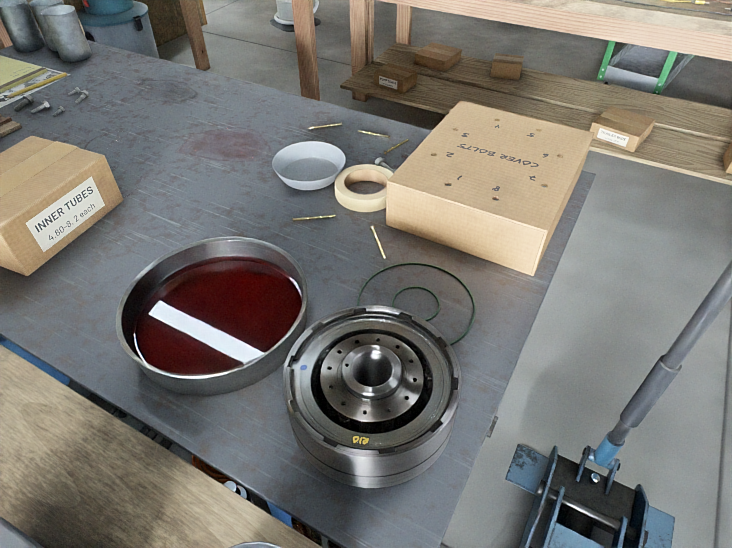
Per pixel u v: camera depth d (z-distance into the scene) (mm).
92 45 1354
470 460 536
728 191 2297
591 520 1224
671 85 3054
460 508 1331
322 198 864
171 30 3609
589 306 1820
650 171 2416
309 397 496
